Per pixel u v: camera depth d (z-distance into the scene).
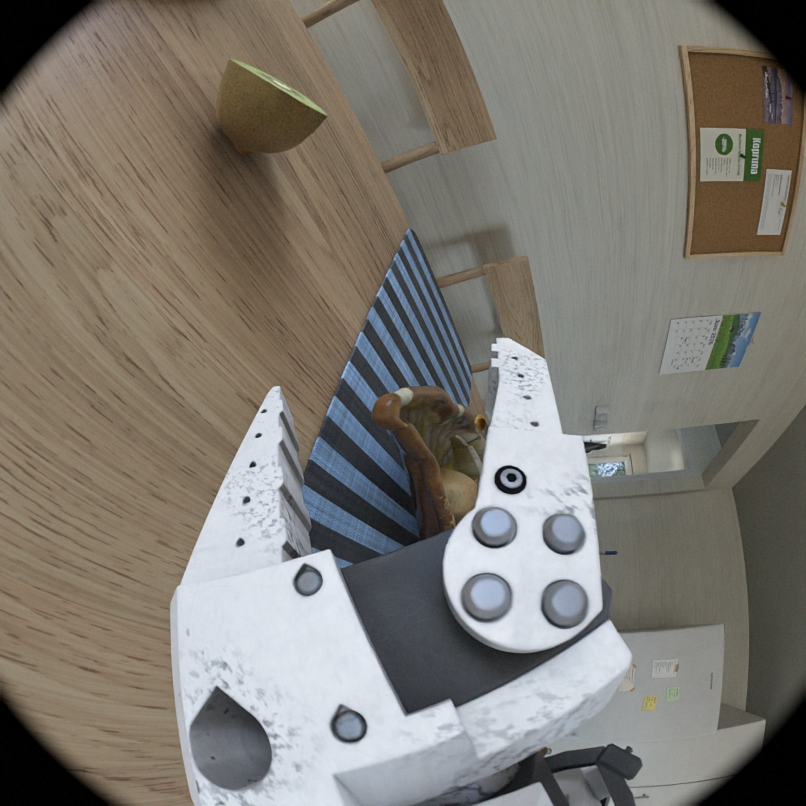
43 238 0.051
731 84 0.283
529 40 0.409
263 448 0.071
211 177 0.105
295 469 0.081
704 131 0.408
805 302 0.581
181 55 0.076
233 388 0.118
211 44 0.087
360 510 0.185
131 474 0.078
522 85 0.502
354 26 0.441
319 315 0.170
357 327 0.204
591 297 0.927
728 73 0.267
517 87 0.509
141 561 0.075
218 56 0.093
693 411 1.196
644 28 0.290
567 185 0.674
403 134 0.665
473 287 1.019
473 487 0.248
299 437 0.150
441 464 0.272
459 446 0.271
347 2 0.316
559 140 0.586
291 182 0.151
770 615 0.893
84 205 0.061
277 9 0.120
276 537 0.052
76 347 0.064
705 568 1.492
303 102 0.092
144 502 0.080
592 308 0.958
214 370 0.111
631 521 1.982
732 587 1.299
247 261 0.126
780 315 0.672
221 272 0.114
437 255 0.951
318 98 0.170
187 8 0.067
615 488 2.133
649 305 0.875
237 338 0.121
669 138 0.473
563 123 0.549
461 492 0.238
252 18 0.104
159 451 0.088
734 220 0.537
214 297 0.111
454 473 0.256
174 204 0.091
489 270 0.781
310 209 0.166
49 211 0.050
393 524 0.219
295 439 0.091
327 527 0.157
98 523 0.065
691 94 0.355
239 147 0.105
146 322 0.086
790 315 0.649
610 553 1.901
